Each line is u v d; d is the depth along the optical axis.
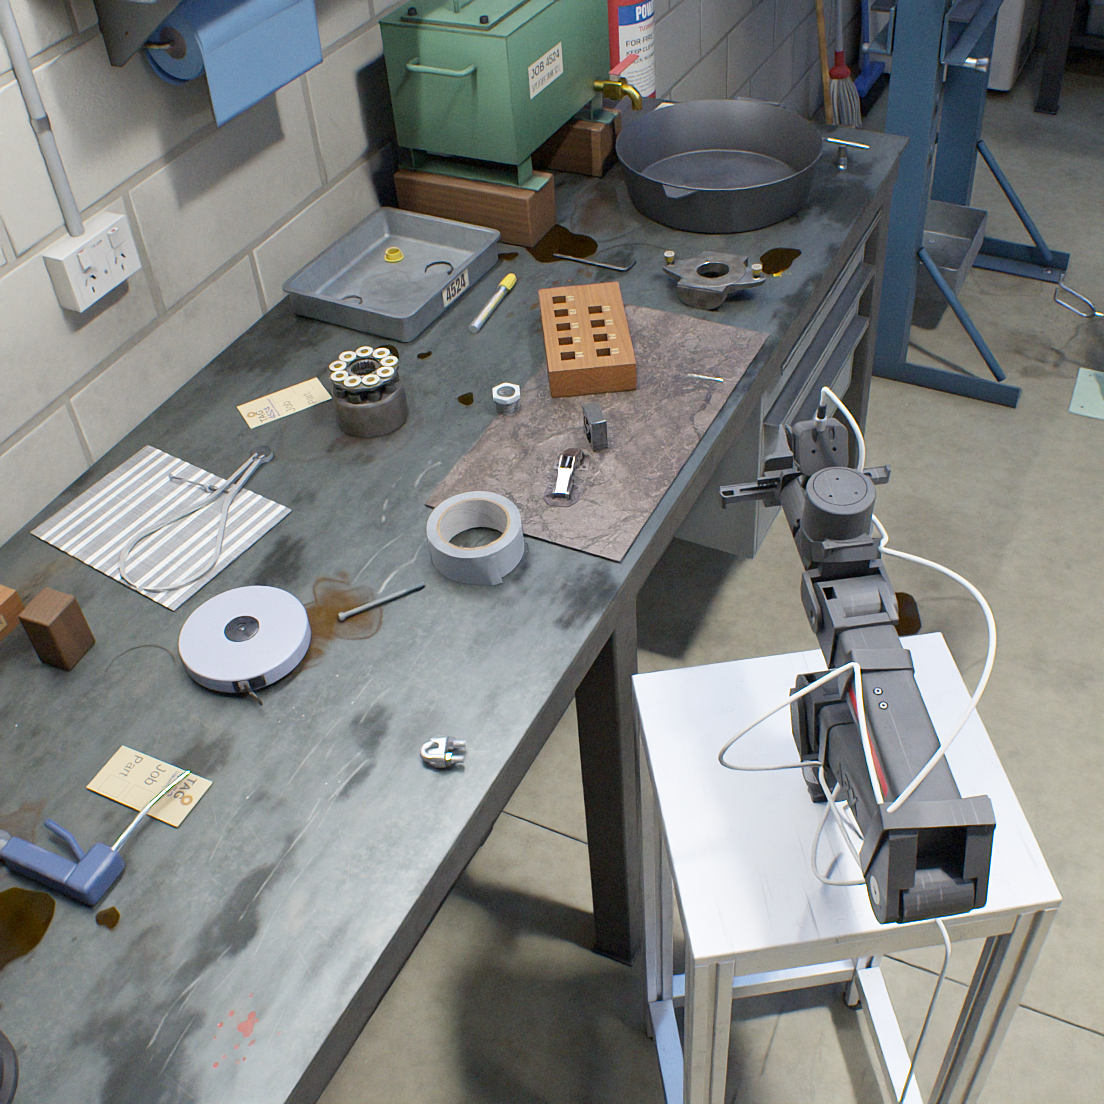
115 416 1.720
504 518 1.498
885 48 2.666
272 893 1.184
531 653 1.385
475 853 2.264
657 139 2.186
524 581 1.467
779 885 1.224
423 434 1.682
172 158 1.681
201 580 1.499
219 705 1.359
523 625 1.416
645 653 2.587
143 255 1.684
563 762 2.400
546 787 2.360
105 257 1.575
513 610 1.434
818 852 1.248
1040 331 3.328
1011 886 1.204
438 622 1.428
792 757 1.335
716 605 2.672
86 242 1.540
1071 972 2.016
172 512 1.595
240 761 1.301
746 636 2.602
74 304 1.560
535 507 1.553
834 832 1.264
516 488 1.582
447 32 1.828
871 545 1.133
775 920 1.197
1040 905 1.192
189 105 1.678
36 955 1.148
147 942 1.153
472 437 1.670
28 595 1.505
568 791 2.350
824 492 1.130
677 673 1.431
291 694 1.364
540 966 2.094
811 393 2.231
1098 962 2.024
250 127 1.801
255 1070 1.056
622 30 2.499
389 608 1.449
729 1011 1.256
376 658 1.394
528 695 1.342
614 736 1.678
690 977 1.222
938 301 3.460
